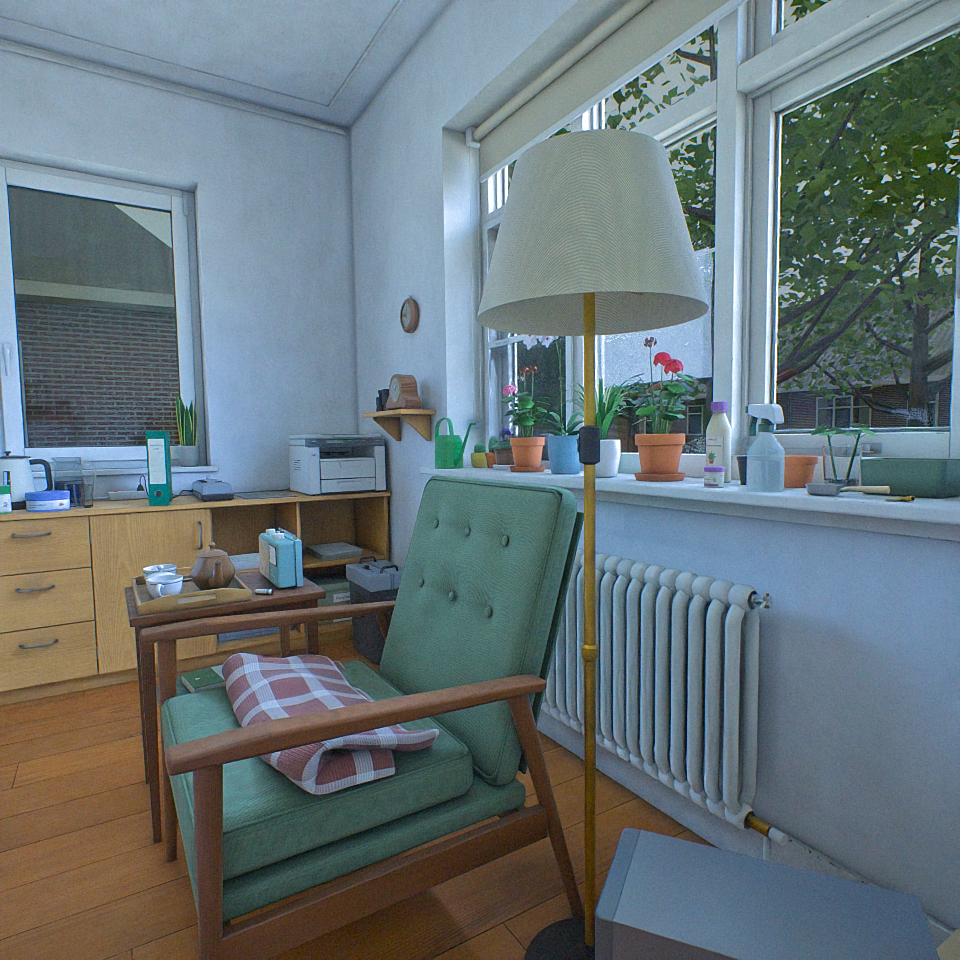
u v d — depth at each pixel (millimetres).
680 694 1484
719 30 1657
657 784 1708
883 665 1208
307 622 1657
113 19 2565
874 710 1226
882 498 1151
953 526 1084
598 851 1542
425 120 2712
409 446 3019
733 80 1629
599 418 1818
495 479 2158
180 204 3189
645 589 1565
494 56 2237
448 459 2505
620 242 913
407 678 1585
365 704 1067
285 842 1017
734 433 1695
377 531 3329
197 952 1253
